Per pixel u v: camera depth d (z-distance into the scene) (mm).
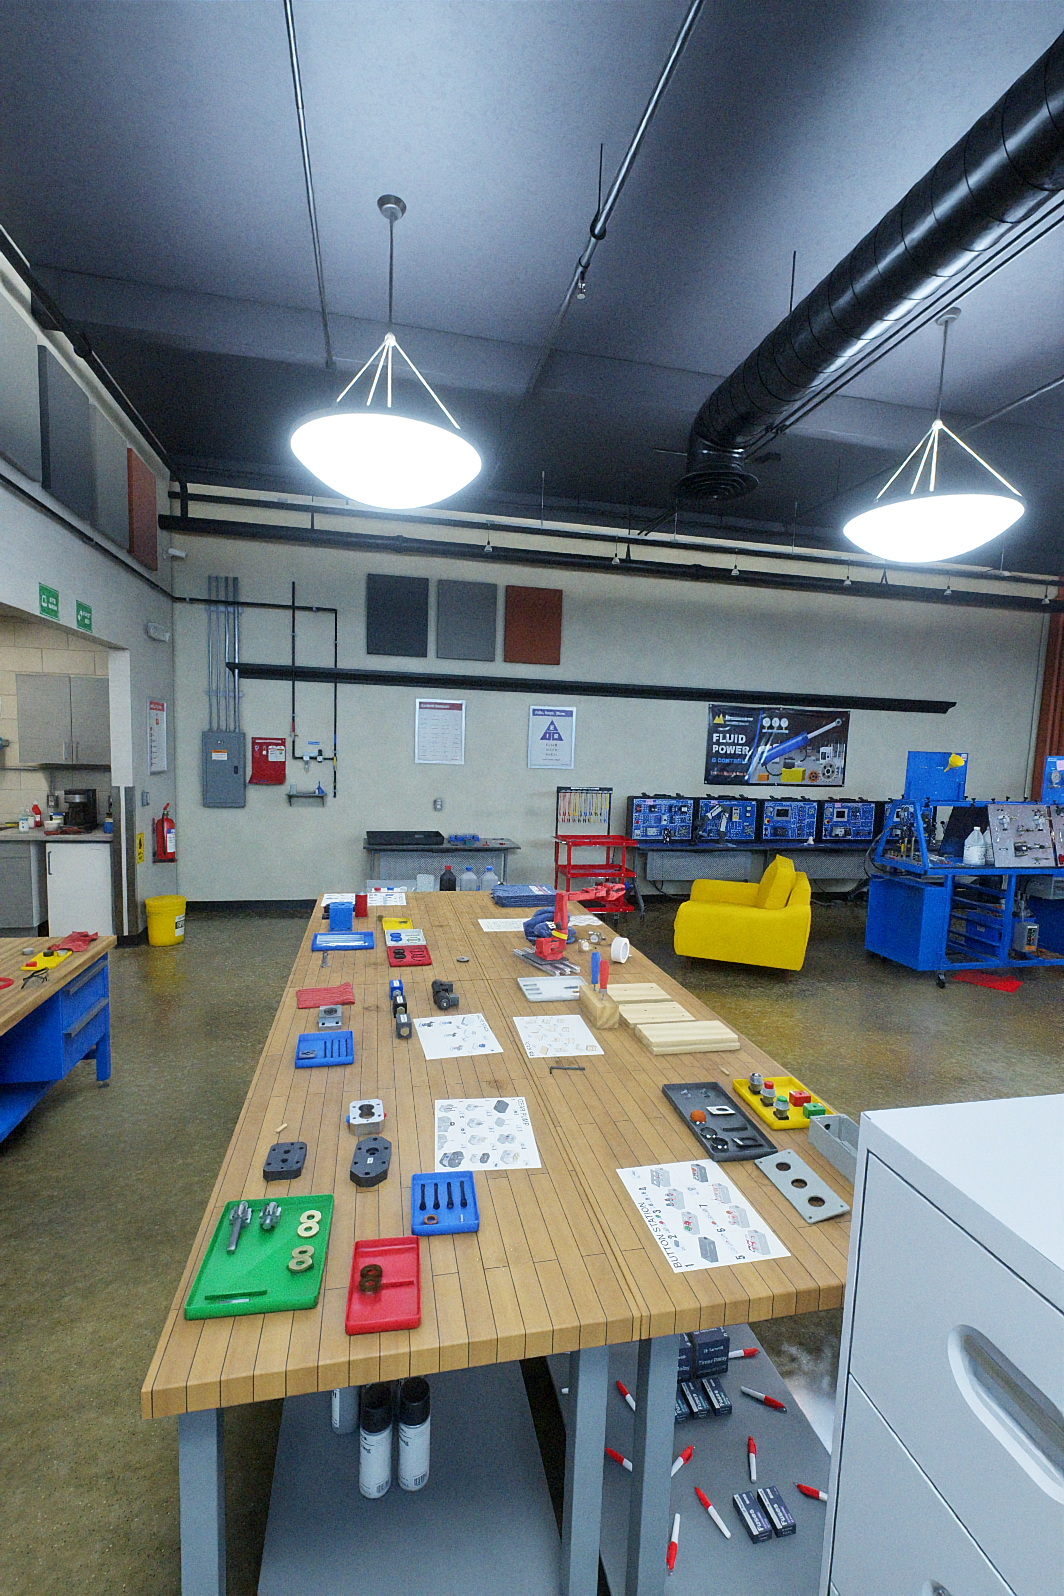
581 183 3108
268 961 5364
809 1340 2066
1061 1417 604
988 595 7896
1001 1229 654
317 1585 1257
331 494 6667
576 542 7219
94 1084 3416
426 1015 2158
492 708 7217
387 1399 1407
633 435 5597
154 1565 1454
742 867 7456
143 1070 3574
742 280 3712
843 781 8191
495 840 7151
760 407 3655
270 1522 1355
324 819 6976
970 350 4278
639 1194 1326
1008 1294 647
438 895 3842
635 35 2454
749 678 7797
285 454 6209
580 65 2569
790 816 7761
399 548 6486
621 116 2771
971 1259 688
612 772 7571
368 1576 1273
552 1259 1152
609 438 5667
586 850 7603
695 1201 1311
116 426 5050
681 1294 1087
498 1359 1004
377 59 2572
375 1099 1590
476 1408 1601
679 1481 1456
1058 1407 599
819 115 2738
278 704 6768
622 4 2353
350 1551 1311
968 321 3995
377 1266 1112
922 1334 748
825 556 7091
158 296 3924
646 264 3614
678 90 2654
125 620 5277
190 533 6445
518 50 2521
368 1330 994
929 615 8201
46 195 3283
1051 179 2146
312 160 3033
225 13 2426
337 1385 955
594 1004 2122
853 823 7943
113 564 5024
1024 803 5528
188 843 6728
